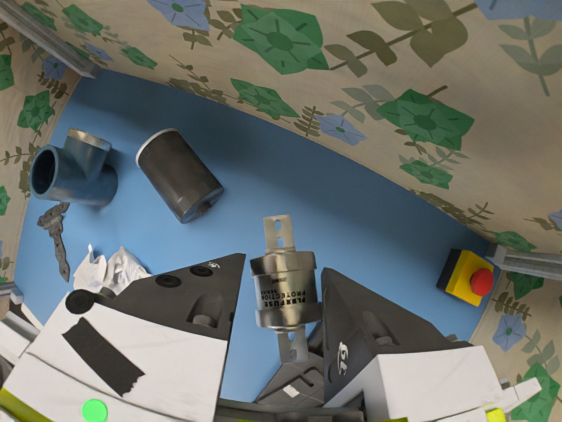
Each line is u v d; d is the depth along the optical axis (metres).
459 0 0.067
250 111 0.375
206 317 0.060
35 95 0.339
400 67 0.140
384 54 0.136
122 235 0.398
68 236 0.411
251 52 0.210
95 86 0.424
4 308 1.262
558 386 0.119
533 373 0.166
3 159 0.323
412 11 0.091
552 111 0.076
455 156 0.198
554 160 0.102
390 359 0.051
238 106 0.375
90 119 0.419
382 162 0.318
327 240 0.369
